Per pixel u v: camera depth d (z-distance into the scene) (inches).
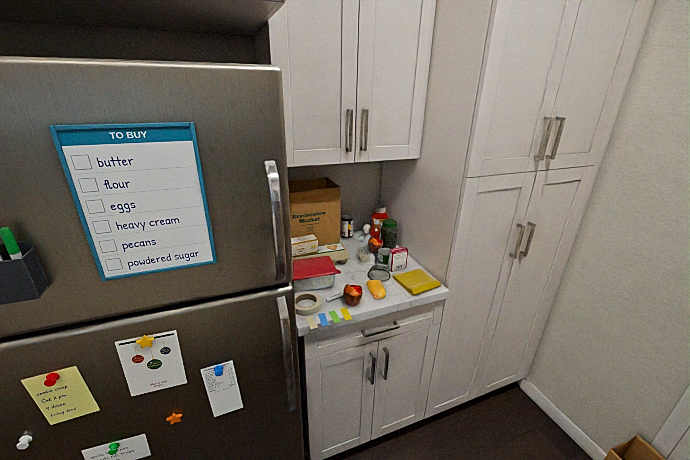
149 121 22.71
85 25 41.28
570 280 61.11
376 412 56.55
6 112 19.68
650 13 44.46
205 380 33.16
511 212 49.77
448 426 66.58
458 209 45.82
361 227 69.95
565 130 47.27
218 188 26.27
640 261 49.94
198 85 22.98
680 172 44.04
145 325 28.45
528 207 50.48
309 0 38.50
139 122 22.51
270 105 25.31
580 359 61.23
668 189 45.53
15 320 24.35
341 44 41.75
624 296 52.71
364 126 46.11
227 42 47.86
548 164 48.38
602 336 56.84
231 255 28.94
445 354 57.96
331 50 41.62
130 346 28.66
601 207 54.26
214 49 47.59
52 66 19.67
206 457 37.51
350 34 41.51
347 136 46.76
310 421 50.80
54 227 23.00
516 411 69.90
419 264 57.24
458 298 53.08
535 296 61.80
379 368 52.08
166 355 30.36
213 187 26.09
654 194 47.14
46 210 22.42
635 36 44.96
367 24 41.81
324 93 43.41
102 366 28.41
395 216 63.32
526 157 46.07
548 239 56.19
